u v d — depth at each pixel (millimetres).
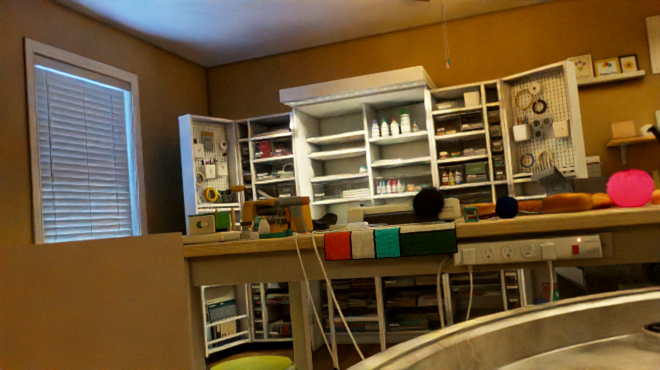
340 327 4353
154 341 397
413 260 1490
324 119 4757
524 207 2134
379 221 1846
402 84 3851
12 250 361
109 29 3964
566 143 3541
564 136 3482
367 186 4615
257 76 5004
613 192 1625
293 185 4269
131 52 4171
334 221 2388
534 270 3743
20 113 3171
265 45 4687
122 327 388
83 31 3716
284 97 4081
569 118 3427
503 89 3763
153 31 4147
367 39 4685
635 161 4009
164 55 4572
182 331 407
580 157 3433
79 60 3635
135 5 3657
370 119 4406
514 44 4304
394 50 4607
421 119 4490
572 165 3466
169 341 402
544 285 3685
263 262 1631
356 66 4708
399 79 3810
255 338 4335
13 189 3076
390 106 4519
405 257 1497
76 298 376
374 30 4549
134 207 4067
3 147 3043
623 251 1330
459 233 1410
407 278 4204
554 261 1378
